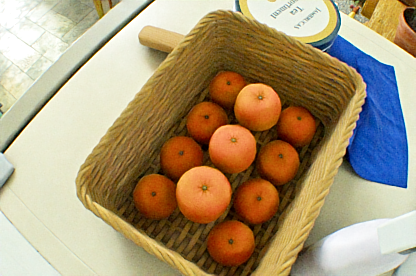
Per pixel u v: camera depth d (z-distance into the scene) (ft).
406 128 1.693
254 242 1.308
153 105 1.396
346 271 0.903
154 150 1.574
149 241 1.038
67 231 1.449
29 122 1.756
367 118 1.670
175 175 1.437
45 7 10.248
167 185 1.384
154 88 1.332
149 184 1.377
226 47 1.651
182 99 1.622
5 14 10.237
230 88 1.584
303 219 1.126
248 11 1.692
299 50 1.424
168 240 1.419
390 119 1.711
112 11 2.069
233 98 1.581
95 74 1.828
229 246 1.274
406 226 0.630
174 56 1.355
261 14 1.684
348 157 1.554
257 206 1.346
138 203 1.361
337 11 1.718
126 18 2.040
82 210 1.495
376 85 1.790
